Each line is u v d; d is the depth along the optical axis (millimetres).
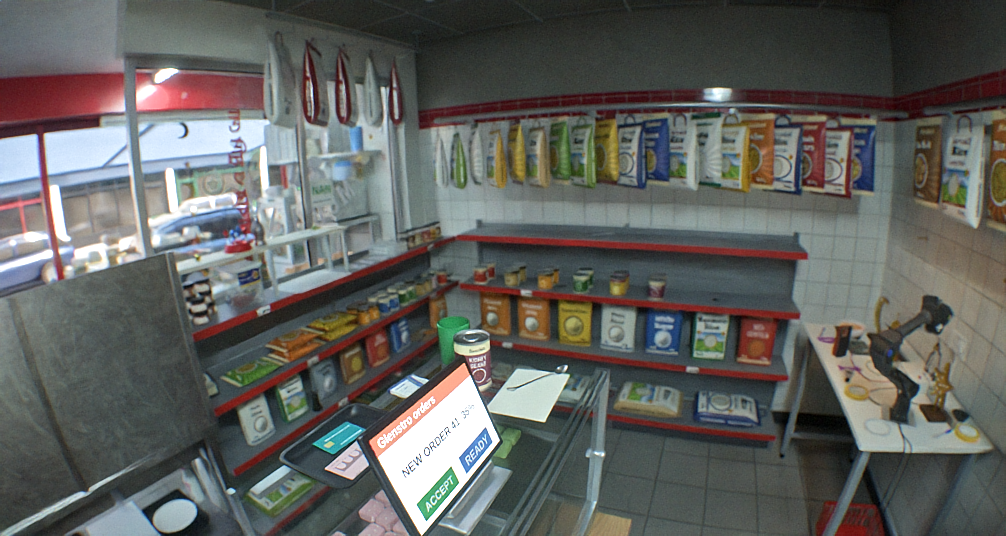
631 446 2599
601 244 2564
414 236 2966
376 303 2618
